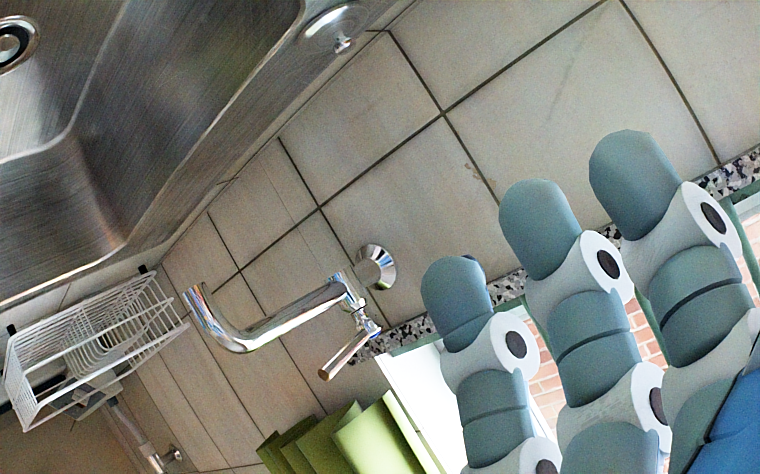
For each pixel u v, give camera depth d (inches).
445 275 6.88
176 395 40.75
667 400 4.21
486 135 18.97
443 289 6.83
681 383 4.13
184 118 19.31
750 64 12.89
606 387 5.16
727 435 2.02
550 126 17.50
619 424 4.73
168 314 36.61
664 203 4.75
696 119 14.55
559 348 5.78
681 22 13.73
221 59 17.15
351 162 22.80
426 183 21.08
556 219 6.17
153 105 20.08
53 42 17.71
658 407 4.90
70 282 24.75
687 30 13.71
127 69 20.22
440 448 26.32
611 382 5.15
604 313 5.54
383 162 21.89
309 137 23.64
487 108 18.58
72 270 23.93
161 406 43.63
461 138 19.57
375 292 24.49
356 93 21.47
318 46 16.70
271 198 26.32
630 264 5.07
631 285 6.08
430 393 27.48
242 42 16.38
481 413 6.13
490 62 17.89
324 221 24.80
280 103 20.59
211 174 23.83
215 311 17.16
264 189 26.40
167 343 34.75
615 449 4.50
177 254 33.15
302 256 26.41
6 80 17.54
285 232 26.54
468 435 6.20
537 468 5.61
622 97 15.73
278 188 25.81
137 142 21.63
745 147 13.86
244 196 27.44
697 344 4.05
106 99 21.88
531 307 6.37
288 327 19.04
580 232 6.14
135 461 56.42
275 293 28.58
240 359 32.90
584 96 16.46
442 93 19.36
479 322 6.64
